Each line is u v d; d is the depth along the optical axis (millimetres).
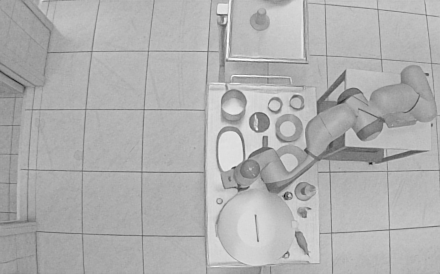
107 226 2442
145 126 2595
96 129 2513
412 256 2880
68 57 2527
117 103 2571
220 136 1833
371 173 2901
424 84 1691
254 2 1887
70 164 2438
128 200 2500
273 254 1634
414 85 1690
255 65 2826
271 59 1851
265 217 1643
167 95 2659
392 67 3061
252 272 2616
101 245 2413
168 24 2726
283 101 1928
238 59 1817
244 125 1870
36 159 2382
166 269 2491
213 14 2811
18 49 2051
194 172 2632
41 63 2408
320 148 1485
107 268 2399
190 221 2576
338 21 3018
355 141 1994
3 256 1842
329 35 2985
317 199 1896
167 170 2589
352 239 2800
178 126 2647
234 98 1875
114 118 2553
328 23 2998
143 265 2463
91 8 2609
